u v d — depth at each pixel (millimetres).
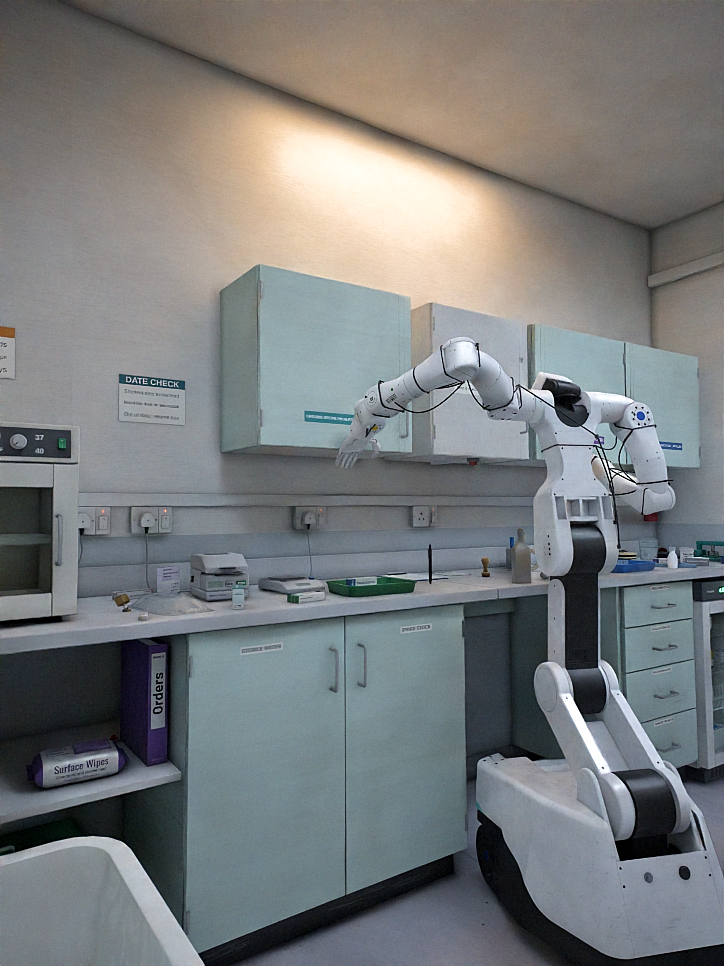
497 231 3093
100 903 661
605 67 2386
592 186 3239
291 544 2452
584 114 2658
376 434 2288
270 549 2404
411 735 2005
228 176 2362
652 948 1609
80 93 2101
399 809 1972
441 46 2266
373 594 2009
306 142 2543
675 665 2762
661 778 1758
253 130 2422
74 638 1478
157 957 534
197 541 2256
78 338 2069
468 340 1807
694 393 3374
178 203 2259
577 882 1694
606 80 2456
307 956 1775
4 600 1516
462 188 2979
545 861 1776
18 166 1997
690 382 3358
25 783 1611
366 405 2016
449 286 2920
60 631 1465
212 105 2339
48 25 2059
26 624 1561
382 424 2046
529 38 2236
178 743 1683
